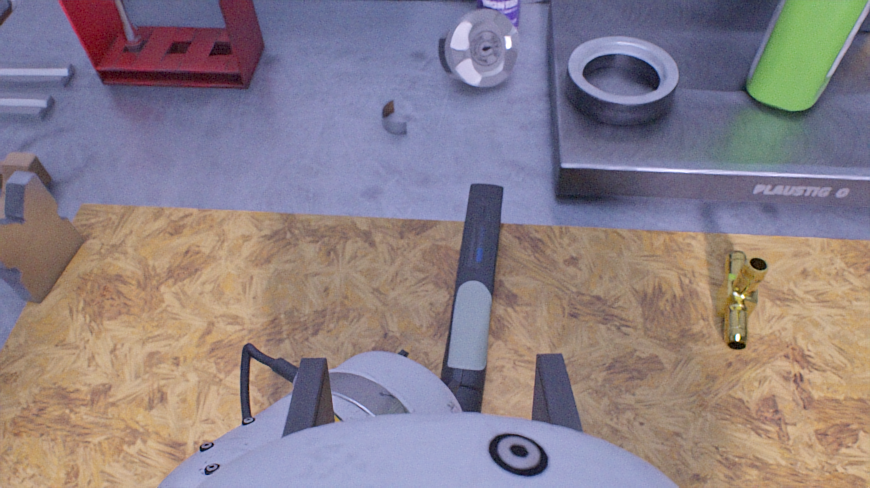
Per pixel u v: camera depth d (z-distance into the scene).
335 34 0.677
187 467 0.226
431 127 0.584
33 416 0.424
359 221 0.517
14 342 0.459
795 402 0.412
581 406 0.415
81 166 0.568
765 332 0.443
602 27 0.592
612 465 0.074
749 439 0.398
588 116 0.517
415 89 0.617
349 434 0.076
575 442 0.076
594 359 0.435
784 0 0.465
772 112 0.515
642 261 0.483
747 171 0.477
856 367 0.425
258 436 0.235
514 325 0.453
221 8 0.557
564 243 0.496
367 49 0.659
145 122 0.601
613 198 0.524
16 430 0.418
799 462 0.389
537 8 0.693
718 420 0.406
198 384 0.434
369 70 0.637
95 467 0.401
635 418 0.409
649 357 0.435
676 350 0.437
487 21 0.580
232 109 0.608
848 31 0.452
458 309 0.426
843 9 0.438
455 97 0.608
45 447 0.410
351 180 0.546
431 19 0.687
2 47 0.683
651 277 0.474
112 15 0.644
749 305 0.432
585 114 0.518
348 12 0.701
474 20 0.576
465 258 0.450
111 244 0.511
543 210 0.519
